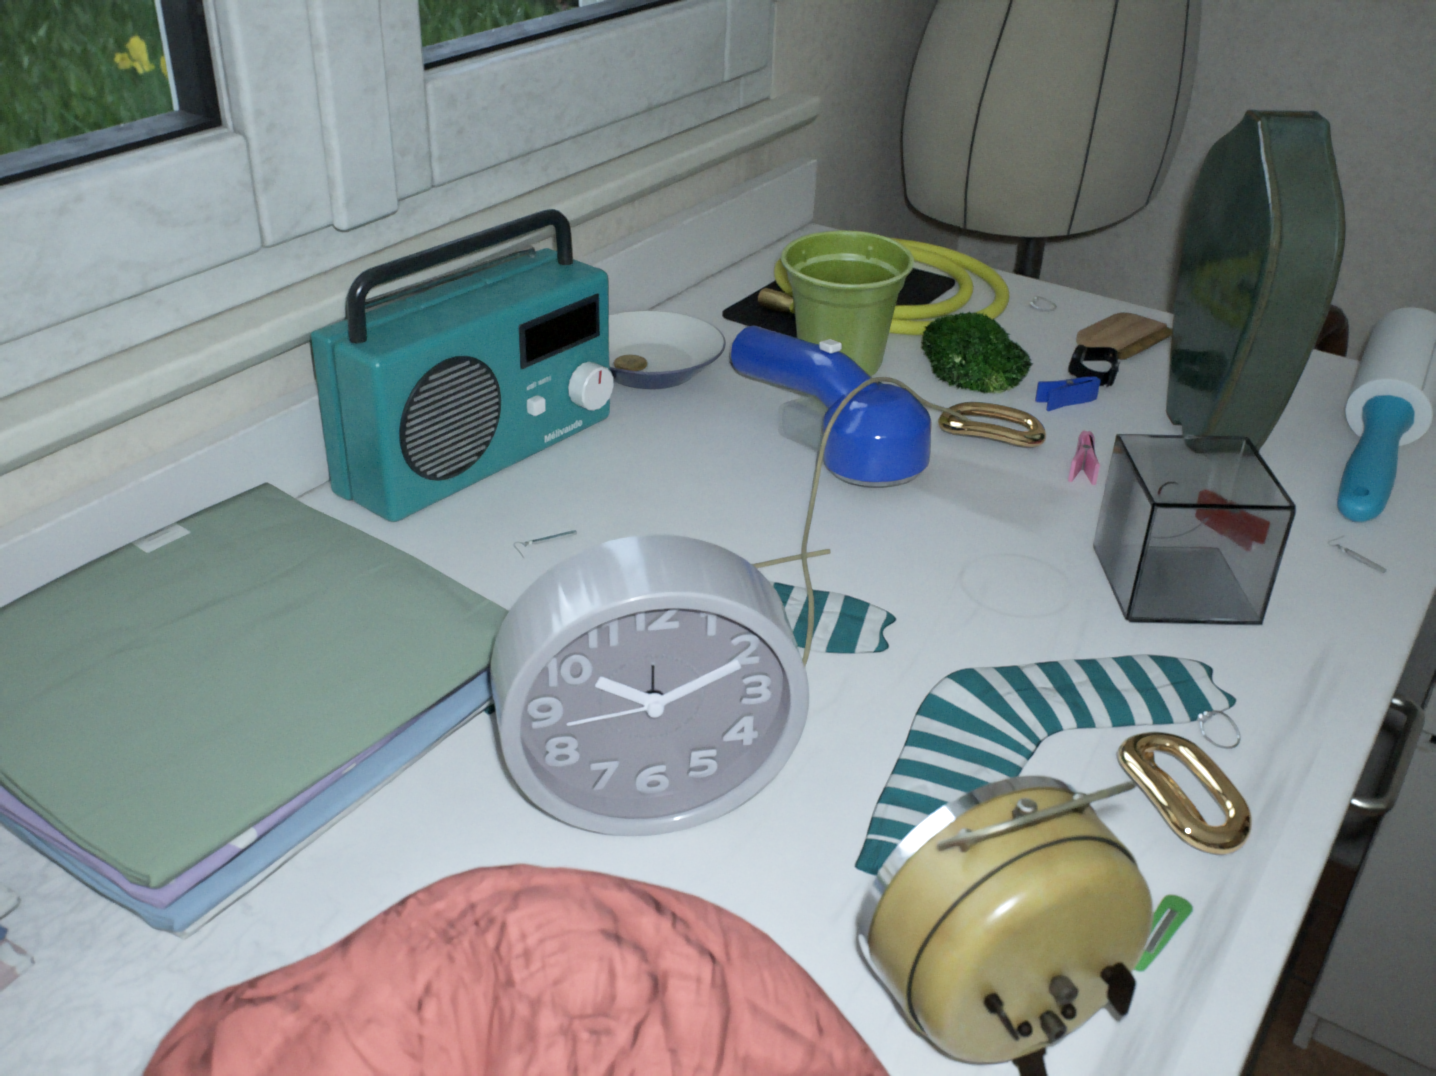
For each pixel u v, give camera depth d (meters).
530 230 0.856
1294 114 0.847
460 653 0.647
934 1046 0.527
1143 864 0.611
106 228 0.685
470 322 0.814
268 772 0.578
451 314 0.821
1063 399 0.983
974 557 0.817
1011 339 1.025
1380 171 1.373
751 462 0.905
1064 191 1.197
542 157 0.973
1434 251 1.377
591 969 0.404
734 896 0.588
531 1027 0.386
